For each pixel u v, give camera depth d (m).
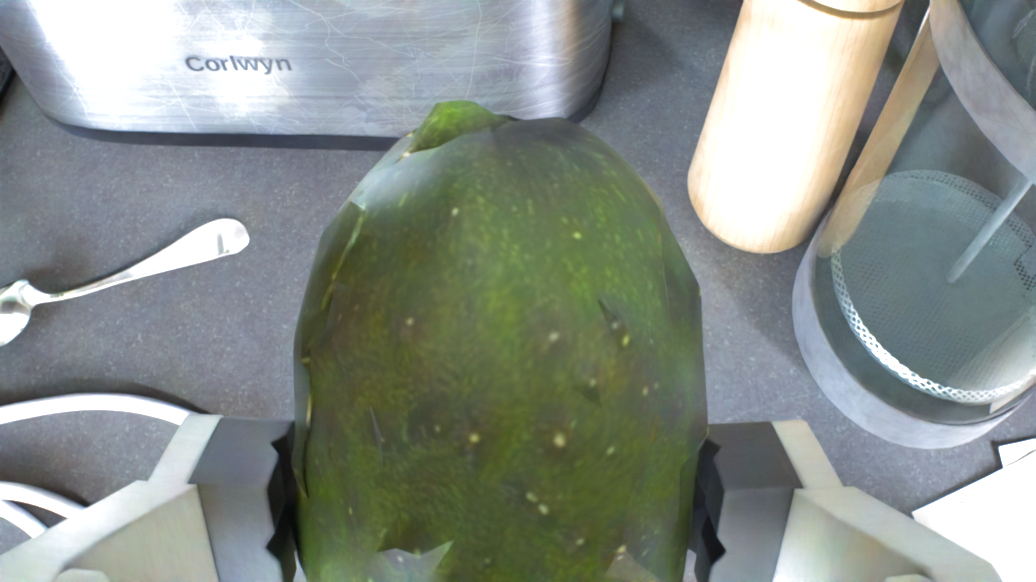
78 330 0.302
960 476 0.273
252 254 0.317
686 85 0.354
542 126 0.092
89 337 0.301
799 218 0.293
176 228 0.323
